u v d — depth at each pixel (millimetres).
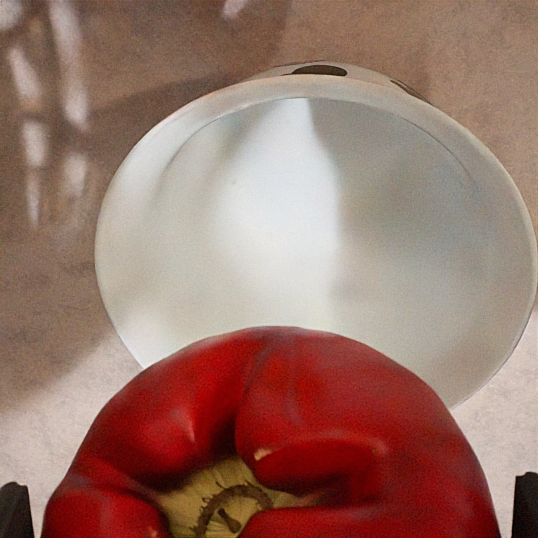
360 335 231
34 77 235
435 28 218
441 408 128
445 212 224
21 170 250
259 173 233
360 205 235
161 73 231
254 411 121
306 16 220
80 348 281
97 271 200
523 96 225
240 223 238
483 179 182
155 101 235
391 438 117
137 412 127
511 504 297
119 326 207
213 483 133
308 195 235
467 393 207
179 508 132
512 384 271
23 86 237
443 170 220
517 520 129
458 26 217
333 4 218
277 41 224
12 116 242
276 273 241
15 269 268
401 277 233
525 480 128
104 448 131
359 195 233
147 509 122
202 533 129
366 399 120
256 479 121
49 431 300
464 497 116
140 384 131
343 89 173
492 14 215
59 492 129
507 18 215
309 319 236
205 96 176
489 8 215
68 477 134
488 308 202
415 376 131
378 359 131
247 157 230
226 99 176
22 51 232
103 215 192
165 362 133
